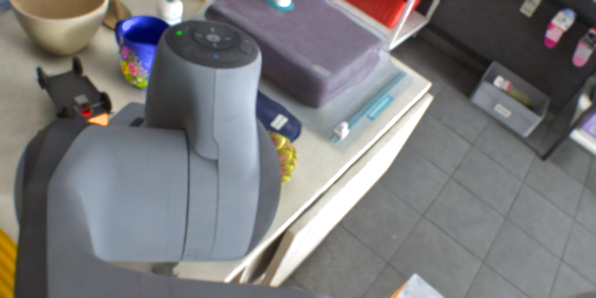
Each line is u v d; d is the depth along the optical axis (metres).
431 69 2.589
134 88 0.881
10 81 0.811
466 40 2.632
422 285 0.920
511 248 1.855
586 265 1.900
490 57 2.591
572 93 2.394
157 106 0.350
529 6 2.282
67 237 0.194
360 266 1.619
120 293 0.149
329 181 0.855
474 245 1.815
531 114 2.319
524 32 2.402
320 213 0.845
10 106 0.774
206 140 0.308
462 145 2.213
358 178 0.967
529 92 2.519
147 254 0.301
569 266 1.874
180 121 0.342
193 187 0.296
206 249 0.309
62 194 0.235
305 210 0.821
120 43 0.824
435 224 1.837
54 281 0.162
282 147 0.756
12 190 0.673
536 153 2.343
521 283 1.746
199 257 0.316
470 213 1.927
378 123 0.998
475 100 2.472
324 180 0.853
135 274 0.162
